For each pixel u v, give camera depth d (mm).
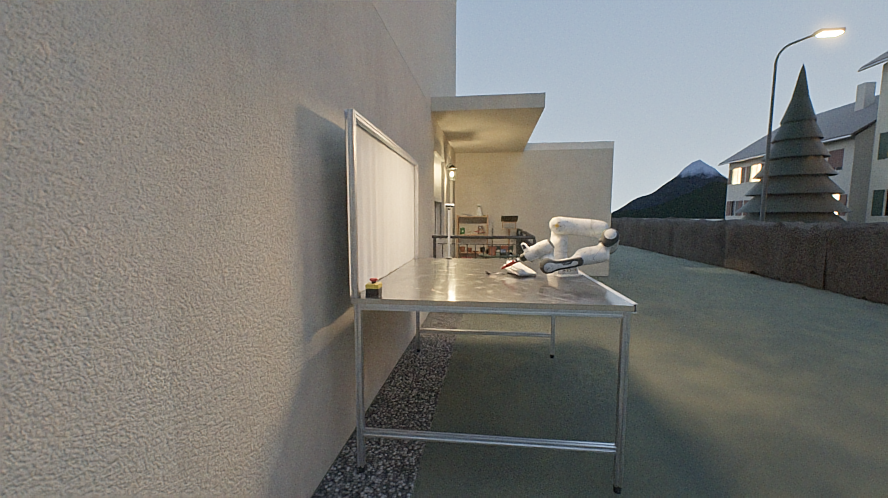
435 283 2214
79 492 754
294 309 1567
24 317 660
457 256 8188
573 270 2494
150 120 896
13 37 640
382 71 2757
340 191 2025
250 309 1280
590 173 7950
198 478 1062
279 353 1460
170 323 961
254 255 1297
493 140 6841
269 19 1364
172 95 957
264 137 1344
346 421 2160
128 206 845
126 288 843
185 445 1014
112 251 811
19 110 649
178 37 973
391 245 2666
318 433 1806
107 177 798
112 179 809
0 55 623
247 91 1248
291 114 1522
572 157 7966
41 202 683
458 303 1764
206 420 1088
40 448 687
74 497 745
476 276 2471
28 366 667
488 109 4843
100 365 790
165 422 951
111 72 804
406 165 3130
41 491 690
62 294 718
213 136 1099
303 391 1654
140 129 871
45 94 686
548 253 2413
